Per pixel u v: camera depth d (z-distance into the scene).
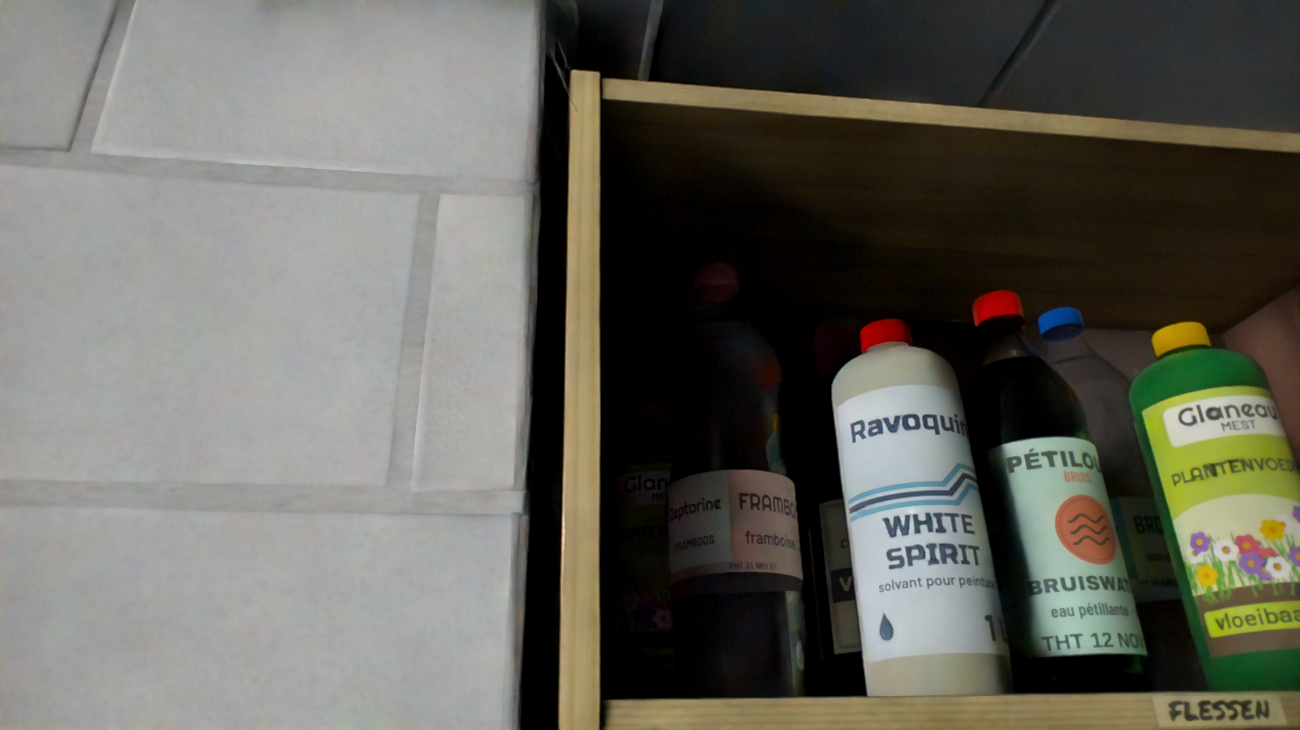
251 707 0.410
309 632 0.427
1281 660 0.518
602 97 0.599
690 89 0.612
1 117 0.524
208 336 0.485
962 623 0.507
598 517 0.472
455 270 0.522
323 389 0.481
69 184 0.512
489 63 0.593
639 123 0.621
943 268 0.806
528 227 0.541
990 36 0.744
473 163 0.557
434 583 0.445
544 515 0.773
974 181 0.690
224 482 0.453
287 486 0.457
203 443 0.460
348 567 0.443
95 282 0.489
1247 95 0.817
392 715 0.417
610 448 0.720
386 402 0.483
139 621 0.419
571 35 0.647
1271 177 0.695
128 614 0.419
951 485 0.544
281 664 0.420
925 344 0.886
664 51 0.751
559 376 0.596
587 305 0.526
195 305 0.491
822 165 0.668
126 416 0.460
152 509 0.443
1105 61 0.774
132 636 0.416
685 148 0.646
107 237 0.501
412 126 0.562
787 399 0.839
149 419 0.461
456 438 0.478
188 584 0.429
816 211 0.721
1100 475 0.595
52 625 0.413
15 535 0.427
